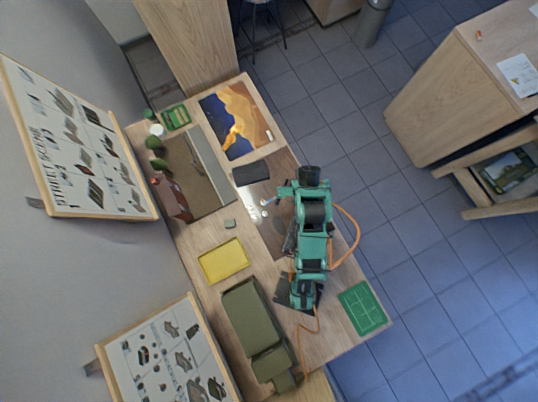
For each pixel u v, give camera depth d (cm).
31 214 42.2
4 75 51.5
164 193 83.6
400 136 177.3
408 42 202.1
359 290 93.0
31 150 48.2
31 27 75.0
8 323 31.1
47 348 34.0
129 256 64.0
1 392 27.3
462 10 207.3
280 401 85.0
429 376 154.4
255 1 155.2
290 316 91.8
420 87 142.4
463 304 162.3
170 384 49.8
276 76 197.9
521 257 167.5
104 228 59.8
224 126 107.3
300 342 90.1
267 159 104.0
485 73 108.5
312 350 89.5
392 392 153.0
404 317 161.3
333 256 95.9
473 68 112.0
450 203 175.5
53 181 49.1
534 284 164.0
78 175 56.0
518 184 145.9
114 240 61.3
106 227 60.8
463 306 162.0
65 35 98.2
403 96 157.1
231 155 104.6
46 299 37.3
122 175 71.8
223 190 99.7
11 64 54.7
